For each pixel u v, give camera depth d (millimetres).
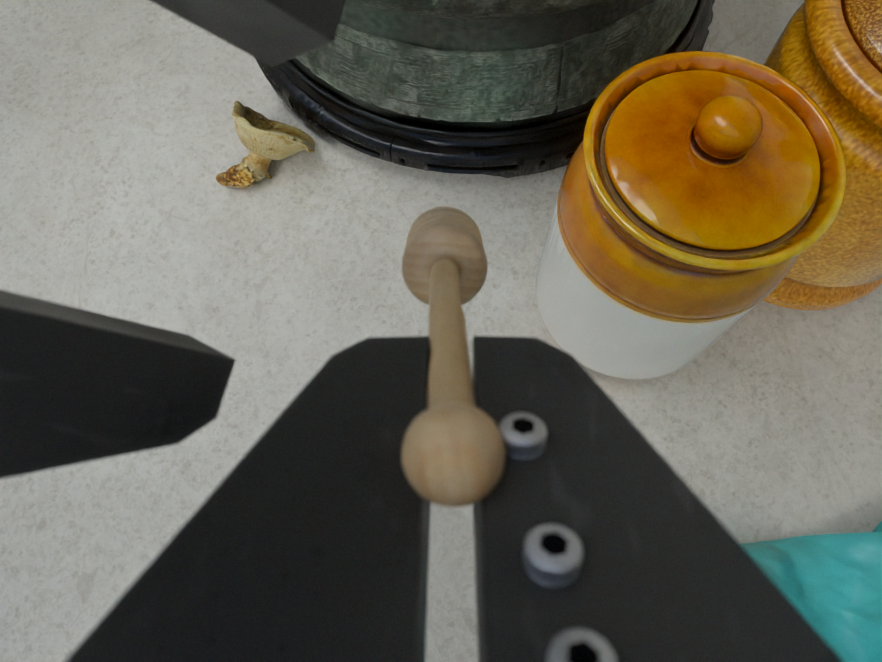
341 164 431
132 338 94
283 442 83
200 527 72
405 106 379
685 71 263
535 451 79
